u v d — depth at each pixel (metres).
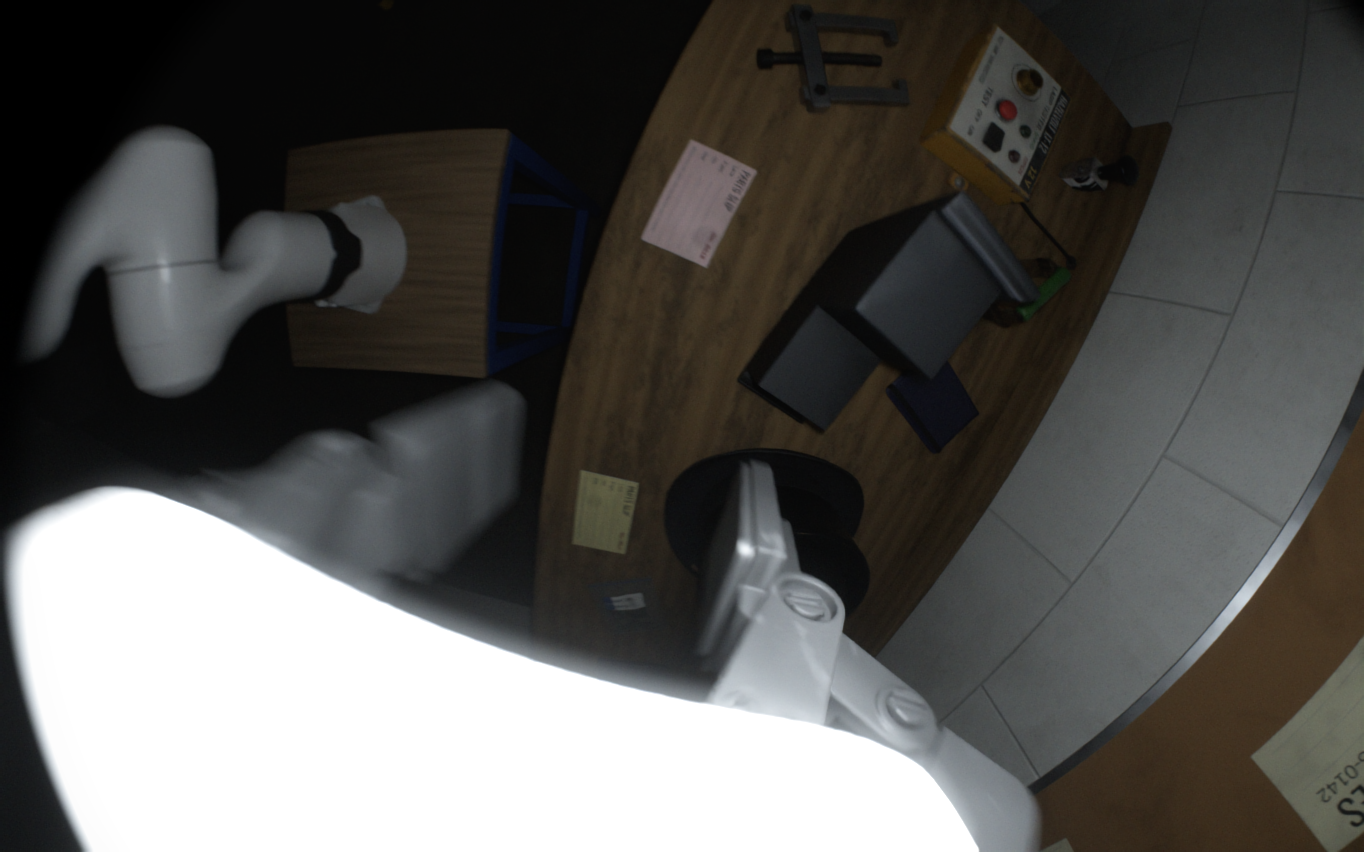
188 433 0.650
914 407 0.517
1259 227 0.204
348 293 0.316
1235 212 0.229
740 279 0.405
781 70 0.282
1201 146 0.248
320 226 0.222
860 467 0.566
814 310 0.334
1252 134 0.174
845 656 0.055
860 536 0.635
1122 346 0.399
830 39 0.265
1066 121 0.329
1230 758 0.177
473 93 0.576
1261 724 0.164
